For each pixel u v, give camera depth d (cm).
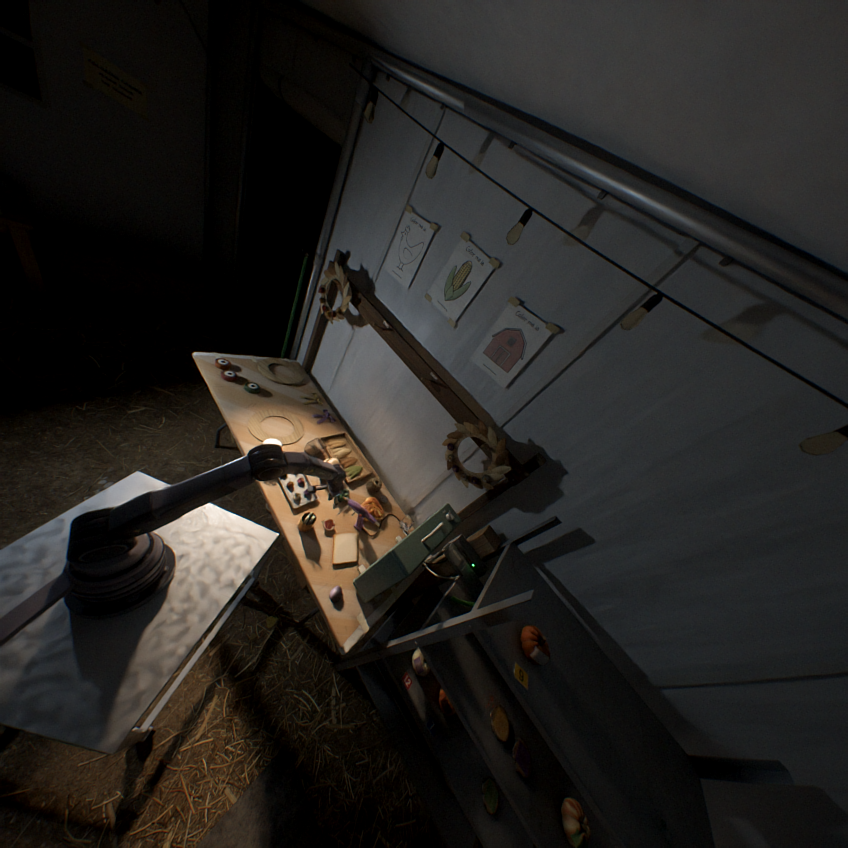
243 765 102.1
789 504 62.8
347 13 102.6
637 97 54.3
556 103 69.8
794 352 58.5
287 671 126.2
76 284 200.6
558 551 99.8
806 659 65.6
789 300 57.8
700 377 68.3
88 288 206.2
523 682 66.4
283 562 156.1
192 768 95.8
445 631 77.0
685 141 54.0
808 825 69.4
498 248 93.5
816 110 37.6
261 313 329.9
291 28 137.7
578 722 67.6
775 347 60.1
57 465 131.0
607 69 54.4
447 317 110.6
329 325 166.6
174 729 99.2
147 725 86.5
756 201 53.1
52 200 195.2
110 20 159.6
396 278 124.0
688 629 79.7
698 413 69.6
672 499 75.9
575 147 72.3
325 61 128.1
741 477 66.8
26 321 168.9
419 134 104.6
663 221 70.1
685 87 47.2
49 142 177.5
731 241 58.2
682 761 77.7
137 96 184.6
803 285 53.8
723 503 69.7
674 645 82.7
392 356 136.1
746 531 68.2
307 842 98.1
